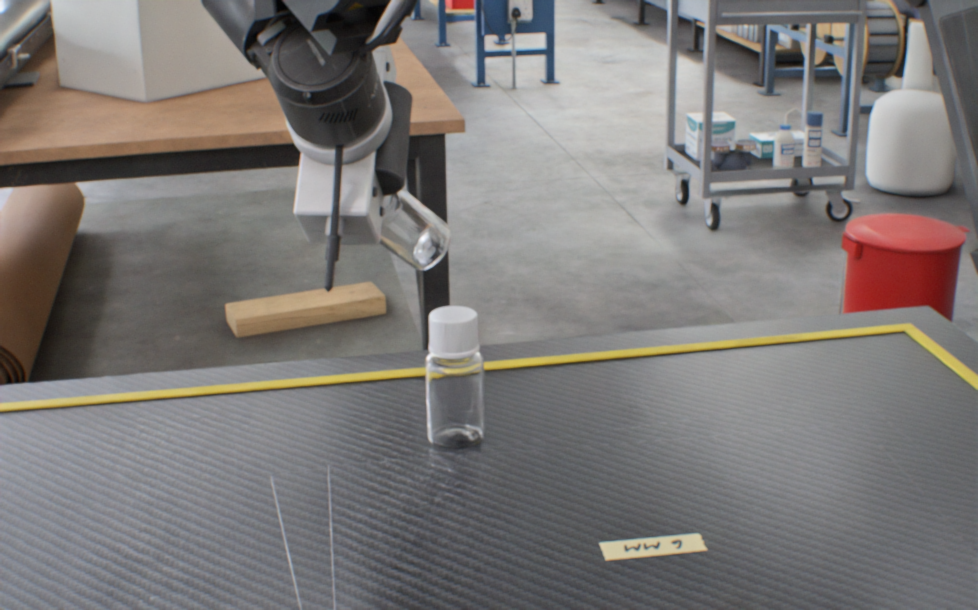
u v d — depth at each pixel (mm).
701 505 766
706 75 4427
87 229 3726
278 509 781
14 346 2516
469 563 710
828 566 699
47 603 689
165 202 3976
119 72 2492
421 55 8232
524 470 811
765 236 4609
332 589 697
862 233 3279
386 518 757
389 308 3080
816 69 6960
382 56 778
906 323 1061
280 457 853
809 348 1014
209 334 2940
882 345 1017
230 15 710
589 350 1017
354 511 765
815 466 808
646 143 5931
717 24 4370
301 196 746
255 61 722
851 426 860
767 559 707
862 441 839
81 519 775
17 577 713
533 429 888
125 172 2206
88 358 2815
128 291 3219
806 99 4969
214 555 738
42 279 2910
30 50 2806
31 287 2820
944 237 3231
